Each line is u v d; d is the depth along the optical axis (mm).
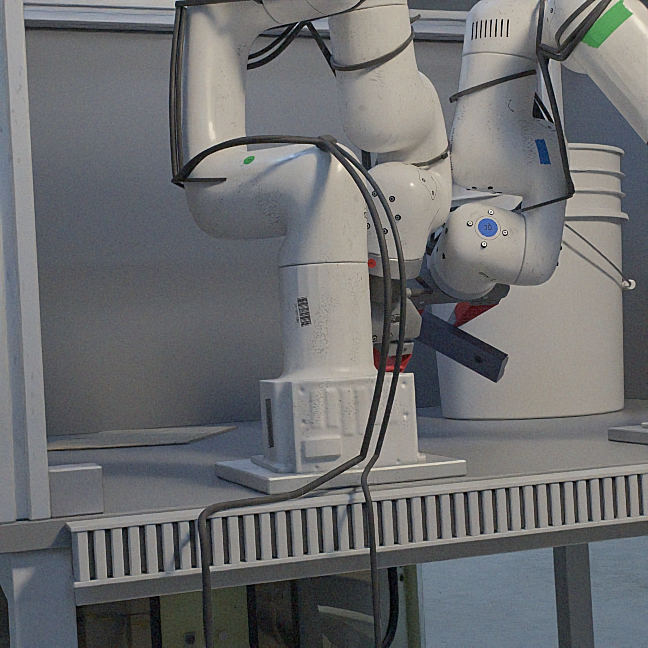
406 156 1246
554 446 1239
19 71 898
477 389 1671
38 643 900
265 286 1976
